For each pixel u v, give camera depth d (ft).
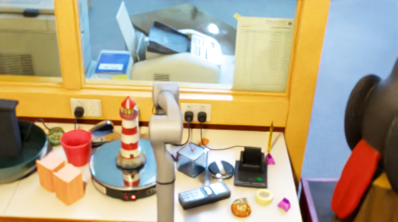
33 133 6.154
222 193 5.463
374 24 17.116
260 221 5.263
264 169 5.908
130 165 5.564
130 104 5.304
